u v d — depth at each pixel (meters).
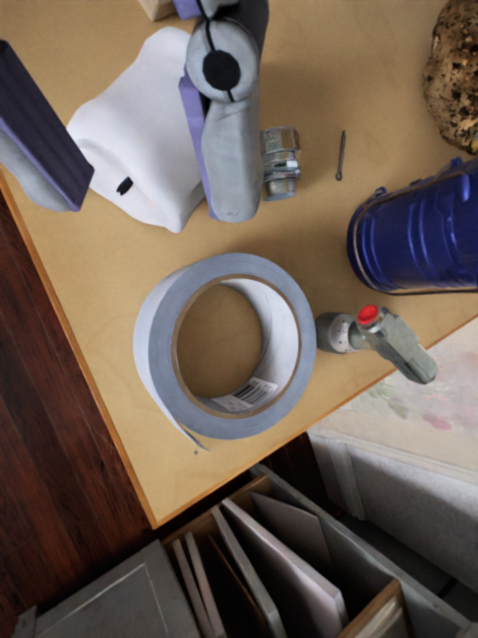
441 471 0.687
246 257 0.210
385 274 0.286
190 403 0.197
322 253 0.293
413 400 0.676
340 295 0.304
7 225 0.800
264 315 0.257
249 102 0.064
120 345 0.221
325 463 1.182
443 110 0.319
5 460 0.809
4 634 0.816
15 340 0.812
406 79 0.335
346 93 0.301
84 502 0.888
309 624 0.766
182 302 0.193
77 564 0.884
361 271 0.291
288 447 1.174
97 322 0.215
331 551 0.844
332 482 1.189
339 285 0.303
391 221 0.261
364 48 0.309
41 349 0.837
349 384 0.311
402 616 0.629
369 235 0.281
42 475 0.844
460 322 0.384
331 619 0.662
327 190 0.294
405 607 0.640
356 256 0.288
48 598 0.856
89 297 0.212
